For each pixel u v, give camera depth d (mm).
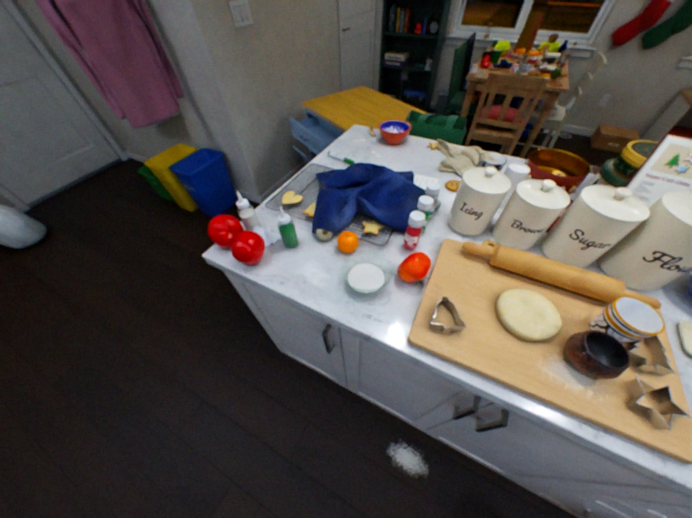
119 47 1345
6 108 2034
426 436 1190
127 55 1398
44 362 1441
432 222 765
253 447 1176
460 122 1251
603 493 621
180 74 1658
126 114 1474
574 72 2705
